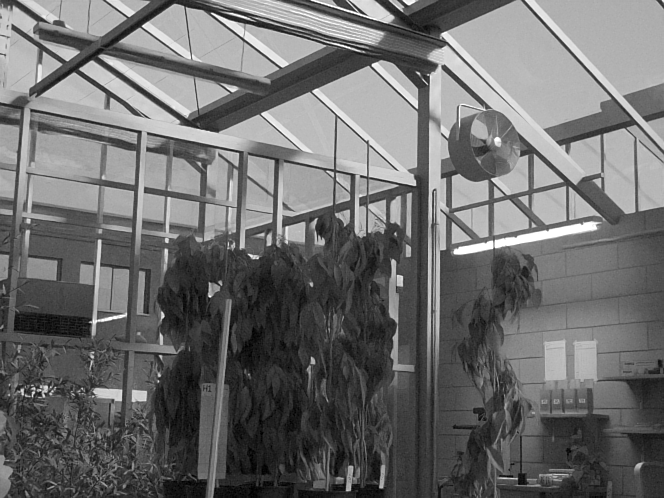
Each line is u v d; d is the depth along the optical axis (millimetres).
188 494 2873
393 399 6844
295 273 3209
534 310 8438
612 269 7848
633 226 7738
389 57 6555
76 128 8398
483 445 2767
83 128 8427
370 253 2944
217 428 970
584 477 3247
